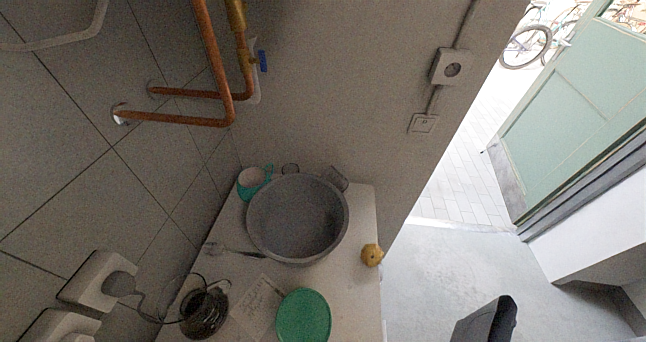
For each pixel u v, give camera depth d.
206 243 0.699
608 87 1.226
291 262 0.551
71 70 0.356
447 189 1.953
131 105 0.455
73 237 0.384
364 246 0.660
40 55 0.318
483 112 2.836
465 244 1.601
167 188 0.591
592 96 1.306
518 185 1.736
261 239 0.676
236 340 0.541
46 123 0.333
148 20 0.482
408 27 0.572
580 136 1.337
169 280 0.637
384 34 0.591
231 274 0.646
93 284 0.385
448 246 1.589
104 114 0.413
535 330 1.252
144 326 0.564
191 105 0.650
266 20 0.607
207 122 0.419
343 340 0.543
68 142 0.362
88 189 0.400
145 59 0.485
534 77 3.586
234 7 0.363
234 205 0.812
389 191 1.027
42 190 0.336
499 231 1.672
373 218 0.781
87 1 0.368
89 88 0.384
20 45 0.275
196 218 0.735
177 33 0.568
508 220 1.743
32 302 0.339
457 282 1.423
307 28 0.607
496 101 3.035
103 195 0.427
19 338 0.328
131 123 0.459
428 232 1.664
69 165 0.367
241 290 0.617
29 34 0.305
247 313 0.579
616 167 1.120
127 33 0.440
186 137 0.644
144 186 0.518
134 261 0.513
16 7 0.290
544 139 1.607
